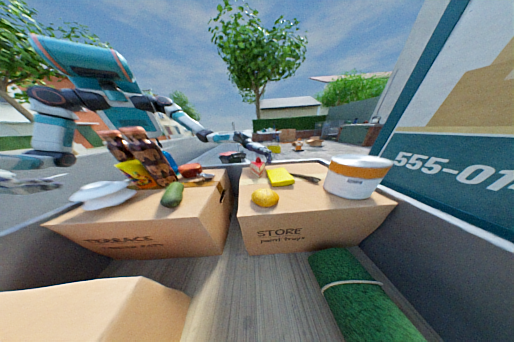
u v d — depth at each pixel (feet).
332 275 0.859
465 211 2.718
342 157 0.990
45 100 1.457
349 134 12.819
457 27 2.572
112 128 1.946
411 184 3.617
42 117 1.502
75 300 0.536
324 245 1.215
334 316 0.769
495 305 0.556
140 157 1.109
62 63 1.380
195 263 1.256
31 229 0.881
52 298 0.548
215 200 1.237
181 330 0.820
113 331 0.470
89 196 0.874
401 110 3.639
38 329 0.459
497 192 2.332
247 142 1.759
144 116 2.116
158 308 0.676
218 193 1.355
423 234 0.778
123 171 1.190
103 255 1.260
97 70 1.536
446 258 0.691
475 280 0.602
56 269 0.968
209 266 1.220
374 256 1.143
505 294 0.530
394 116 3.831
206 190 1.232
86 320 0.476
